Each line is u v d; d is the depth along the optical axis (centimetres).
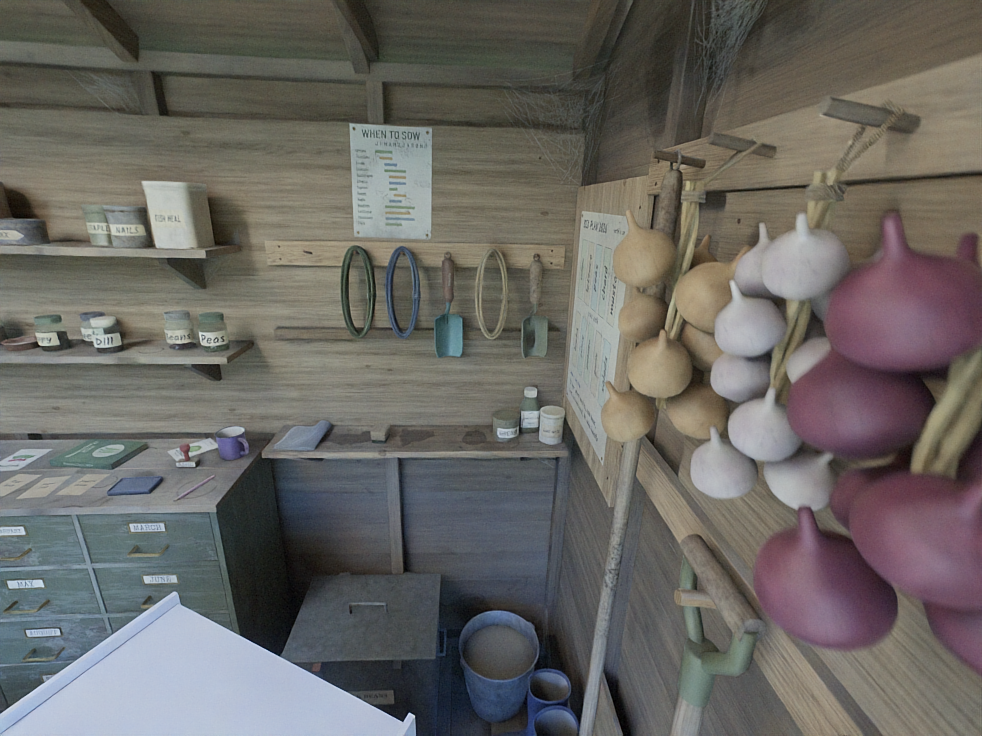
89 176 128.5
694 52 73.0
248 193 131.9
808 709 44.3
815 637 26.6
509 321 148.2
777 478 39.2
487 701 159.7
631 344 93.8
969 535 20.9
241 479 135.6
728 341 38.4
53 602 130.3
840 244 32.3
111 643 87.5
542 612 195.6
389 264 133.0
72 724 76.0
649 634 97.0
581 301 131.3
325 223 135.7
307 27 117.2
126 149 126.8
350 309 144.2
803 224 32.0
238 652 88.0
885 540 22.8
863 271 23.4
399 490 167.6
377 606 160.8
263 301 142.0
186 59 121.8
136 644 89.3
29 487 127.2
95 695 80.3
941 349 21.1
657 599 93.1
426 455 141.0
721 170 49.1
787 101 56.6
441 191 134.6
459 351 143.6
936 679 33.4
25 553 122.7
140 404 150.6
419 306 145.1
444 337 144.0
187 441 153.2
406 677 146.0
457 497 174.9
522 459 157.9
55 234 132.8
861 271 23.5
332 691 81.3
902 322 21.4
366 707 78.9
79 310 140.0
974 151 30.3
